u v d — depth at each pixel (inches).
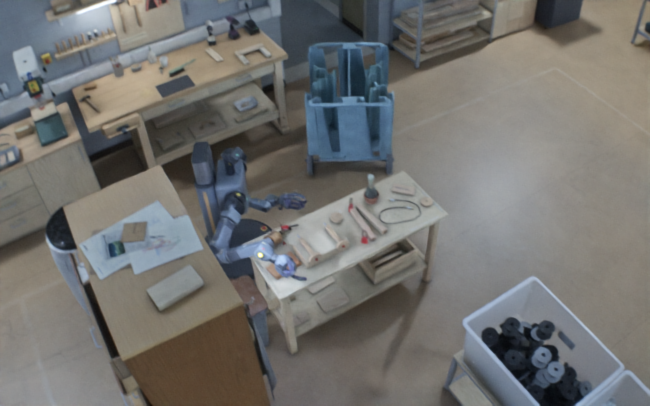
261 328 152.09
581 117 229.06
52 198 183.96
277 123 223.88
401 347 159.49
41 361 155.43
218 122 209.16
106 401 147.60
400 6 251.06
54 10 164.32
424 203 154.91
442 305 168.74
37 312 167.34
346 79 214.32
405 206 155.18
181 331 82.22
